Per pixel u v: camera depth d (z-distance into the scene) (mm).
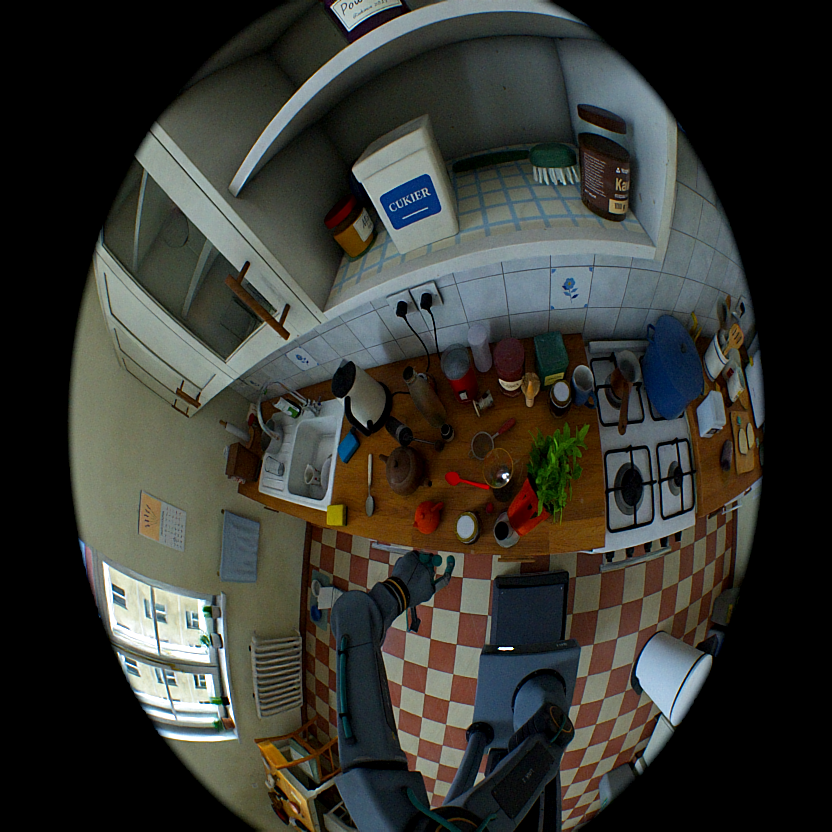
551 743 180
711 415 260
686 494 363
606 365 653
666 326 386
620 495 527
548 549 564
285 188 241
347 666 215
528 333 762
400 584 376
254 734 834
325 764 1171
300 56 126
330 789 991
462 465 760
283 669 1446
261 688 1060
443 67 189
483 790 99
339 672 206
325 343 949
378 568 1722
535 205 221
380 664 239
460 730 1033
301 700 1400
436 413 759
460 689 1169
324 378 1198
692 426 375
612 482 553
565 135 230
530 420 699
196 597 946
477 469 734
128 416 543
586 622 966
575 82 105
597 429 583
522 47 108
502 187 257
